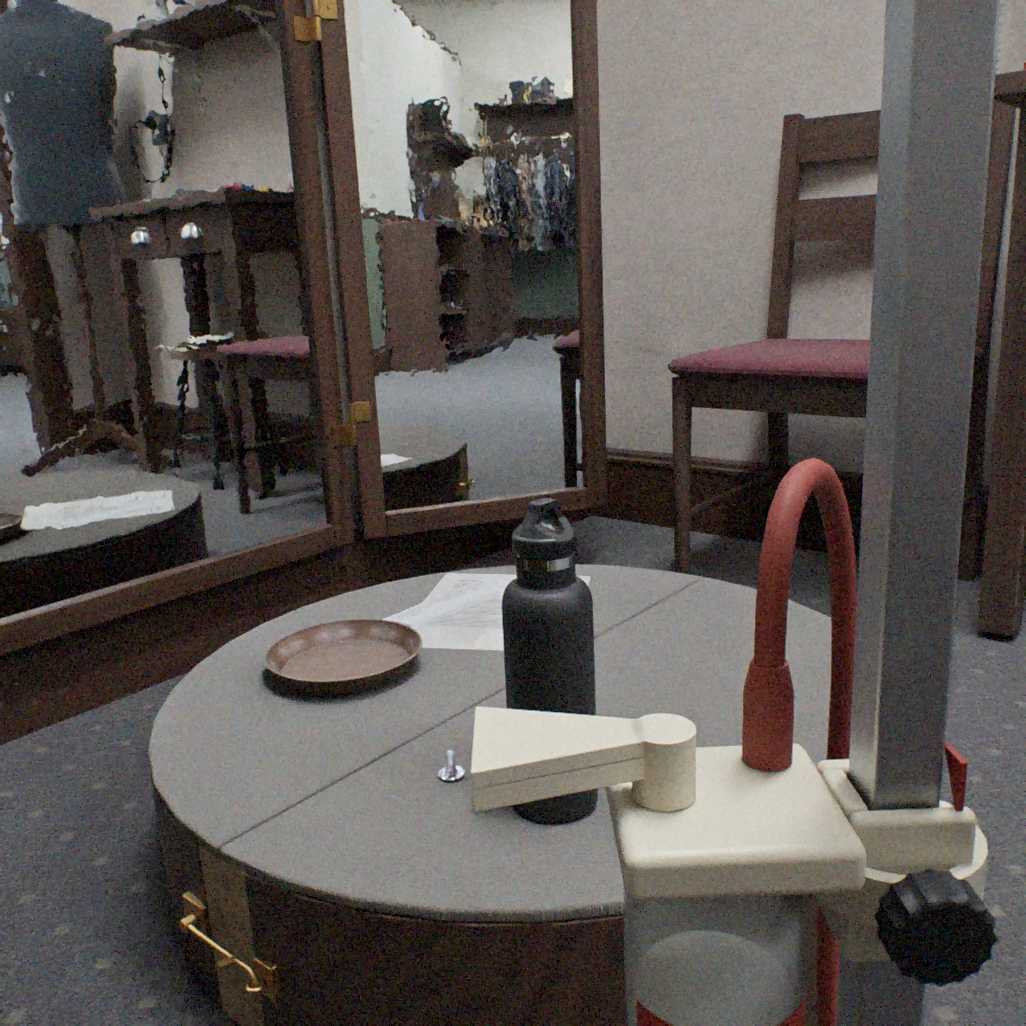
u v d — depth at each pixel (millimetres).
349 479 1781
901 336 188
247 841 761
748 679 230
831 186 1855
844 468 1965
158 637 1496
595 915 669
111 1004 838
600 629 1168
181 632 1527
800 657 1060
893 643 205
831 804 216
